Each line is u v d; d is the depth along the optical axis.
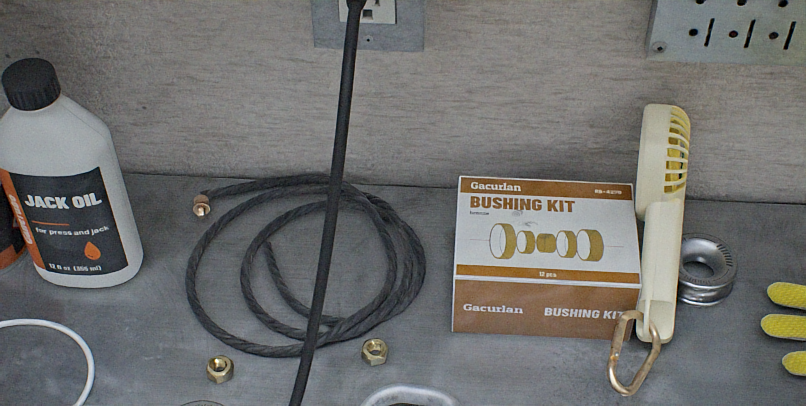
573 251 0.727
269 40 0.767
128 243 0.765
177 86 0.804
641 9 0.728
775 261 0.799
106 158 0.708
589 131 0.810
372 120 0.816
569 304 0.726
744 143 0.809
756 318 0.765
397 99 0.799
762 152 0.815
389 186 0.850
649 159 0.725
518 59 0.765
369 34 0.695
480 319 0.744
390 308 0.756
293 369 0.736
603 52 0.756
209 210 0.826
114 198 0.731
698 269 0.794
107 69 0.796
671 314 0.721
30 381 0.730
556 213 0.749
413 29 0.690
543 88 0.783
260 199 0.832
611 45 0.751
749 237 0.815
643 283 0.722
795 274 0.791
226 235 0.816
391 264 0.788
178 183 0.851
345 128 0.598
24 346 0.749
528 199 0.758
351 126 0.822
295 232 0.818
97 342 0.751
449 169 0.848
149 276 0.790
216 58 0.782
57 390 0.725
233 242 0.811
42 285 0.784
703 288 0.755
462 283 0.717
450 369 0.736
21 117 0.677
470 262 0.720
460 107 0.801
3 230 0.769
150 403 0.718
